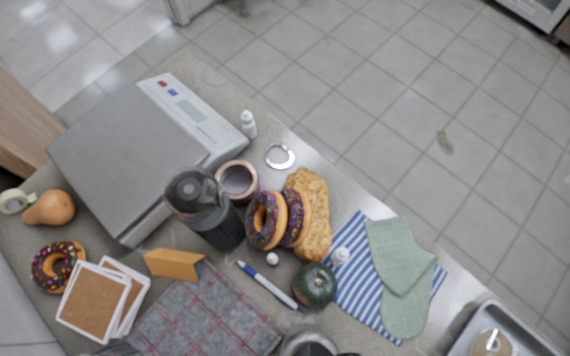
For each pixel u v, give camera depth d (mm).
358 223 591
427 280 547
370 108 1729
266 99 1763
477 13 2018
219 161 600
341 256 499
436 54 1873
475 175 1571
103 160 560
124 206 527
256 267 566
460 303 535
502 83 1790
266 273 562
